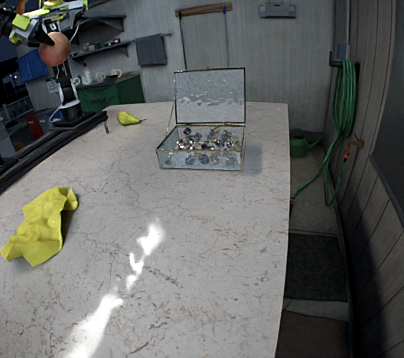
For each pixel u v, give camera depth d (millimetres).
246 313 247
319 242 1334
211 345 218
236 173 502
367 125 1099
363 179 1130
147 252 342
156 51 2331
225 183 475
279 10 1744
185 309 259
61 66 726
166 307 263
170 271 310
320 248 1298
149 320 249
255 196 430
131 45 2454
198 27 2124
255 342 215
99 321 247
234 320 241
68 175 579
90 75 2877
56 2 412
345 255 1224
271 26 1901
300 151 2201
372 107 1020
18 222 424
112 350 215
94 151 692
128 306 266
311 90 2132
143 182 509
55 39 384
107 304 268
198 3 1968
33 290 281
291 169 2079
